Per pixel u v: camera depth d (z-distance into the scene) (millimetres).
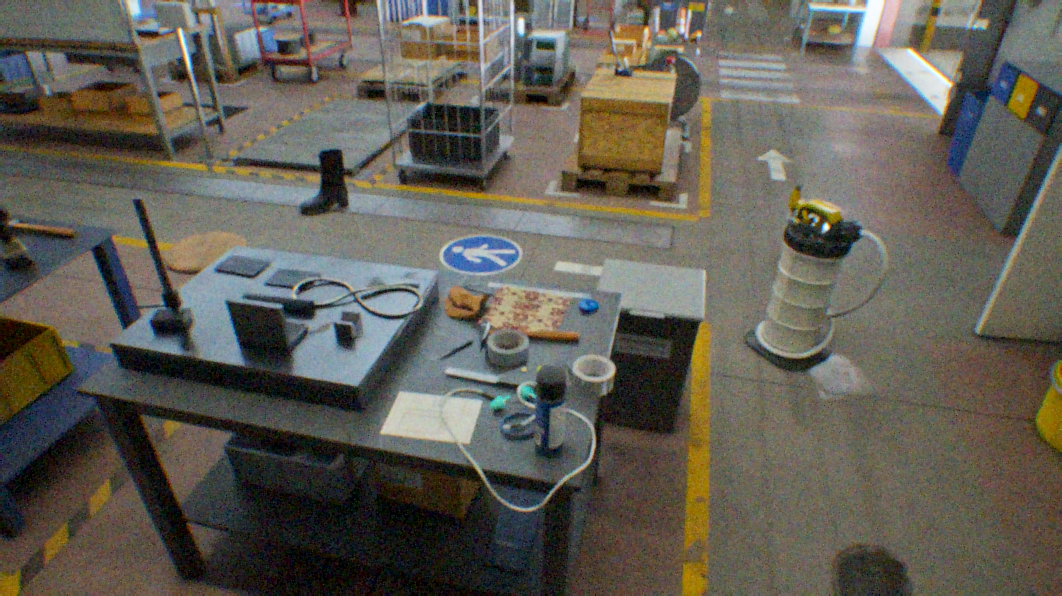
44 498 2329
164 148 5116
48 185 4752
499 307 1949
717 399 2807
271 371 1559
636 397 2558
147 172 4962
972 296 3521
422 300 1813
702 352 3087
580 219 4292
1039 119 3878
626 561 2134
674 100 5590
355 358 1602
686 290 2414
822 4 8351
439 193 4639
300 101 6577
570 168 4669
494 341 1753
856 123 6082
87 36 4724
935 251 3954
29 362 2407
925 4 8678
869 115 6301
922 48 8778
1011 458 2518
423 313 1887
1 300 2011
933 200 4600
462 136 4672
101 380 1655
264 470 2058
